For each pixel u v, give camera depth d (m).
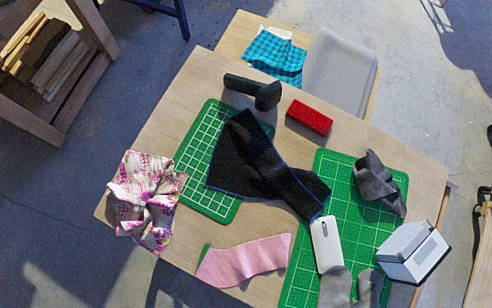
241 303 1.379
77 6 1.256
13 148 1.606
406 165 0.742
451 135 1.643
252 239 0.689
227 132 0.760
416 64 1.793
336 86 1.207
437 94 1.728
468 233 1.463
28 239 1.449
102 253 1.441
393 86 1.736
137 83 1.728
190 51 1.793
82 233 1.468
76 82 1.736
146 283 1.402
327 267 0.656
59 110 1.679
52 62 1.491
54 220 1.485
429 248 0.552
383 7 1.939
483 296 1.199
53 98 1.572
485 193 1.495
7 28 0.865
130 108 1.679
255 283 0.659
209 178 0.725
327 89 1.202
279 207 0.711
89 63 1.776
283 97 0.796
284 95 0.798
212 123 0.770
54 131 1.498
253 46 1.276
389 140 0.762
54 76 1.537
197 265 0.662
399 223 0.695
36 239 1.450
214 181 0.723
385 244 0.656
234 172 0.730
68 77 1.612
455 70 1.792
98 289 1.385
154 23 1.864
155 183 0.701
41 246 1.440
